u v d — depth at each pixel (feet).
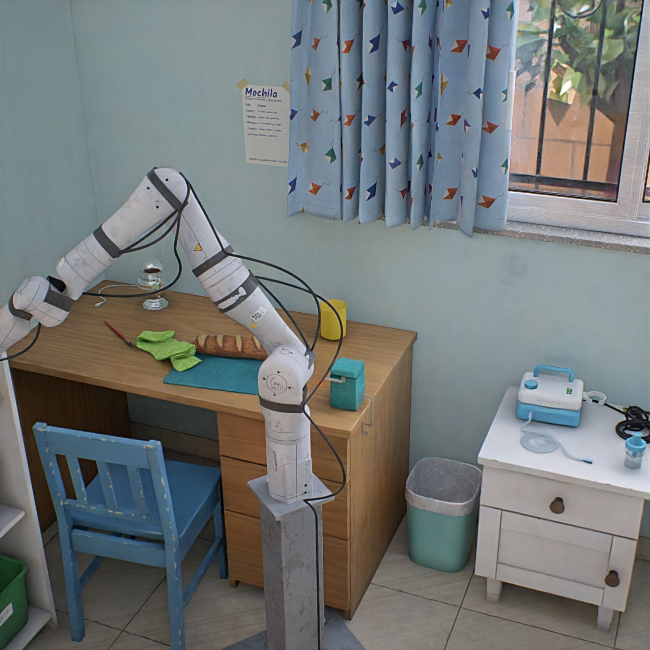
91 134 9.049
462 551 8.537
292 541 6.516
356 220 8.373
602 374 8.118
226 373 7.878
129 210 5.694
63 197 8.891
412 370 8.831
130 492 7.850
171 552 7.287
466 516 8.331
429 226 7.554
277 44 7.937
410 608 8.245
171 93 8.525
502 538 7.792
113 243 5.741
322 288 8.815
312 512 6.503
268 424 6.185
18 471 7.328
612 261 7.654
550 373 8.302
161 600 8.373
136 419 10.478
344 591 7.903
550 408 7.784
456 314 8.401
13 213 8.264
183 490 7.865
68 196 8.960
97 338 8.491
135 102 8.709
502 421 7.901
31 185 8.430
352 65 7.289
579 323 7.995
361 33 7.316
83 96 8.896
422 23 6.932
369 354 8.156
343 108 7.383
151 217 5.705
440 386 8.791
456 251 8.137
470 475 8.767
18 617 7.689
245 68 8.143
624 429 7.731
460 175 7.621
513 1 6.696
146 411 10.366
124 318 8.845
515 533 7.720
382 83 7.382
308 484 6.397
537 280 7.971
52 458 7.137
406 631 8.004
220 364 8.016
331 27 7.140
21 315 5.826
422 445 9.160
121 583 8.574
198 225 5.948
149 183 5.663
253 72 8.131
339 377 7.251
